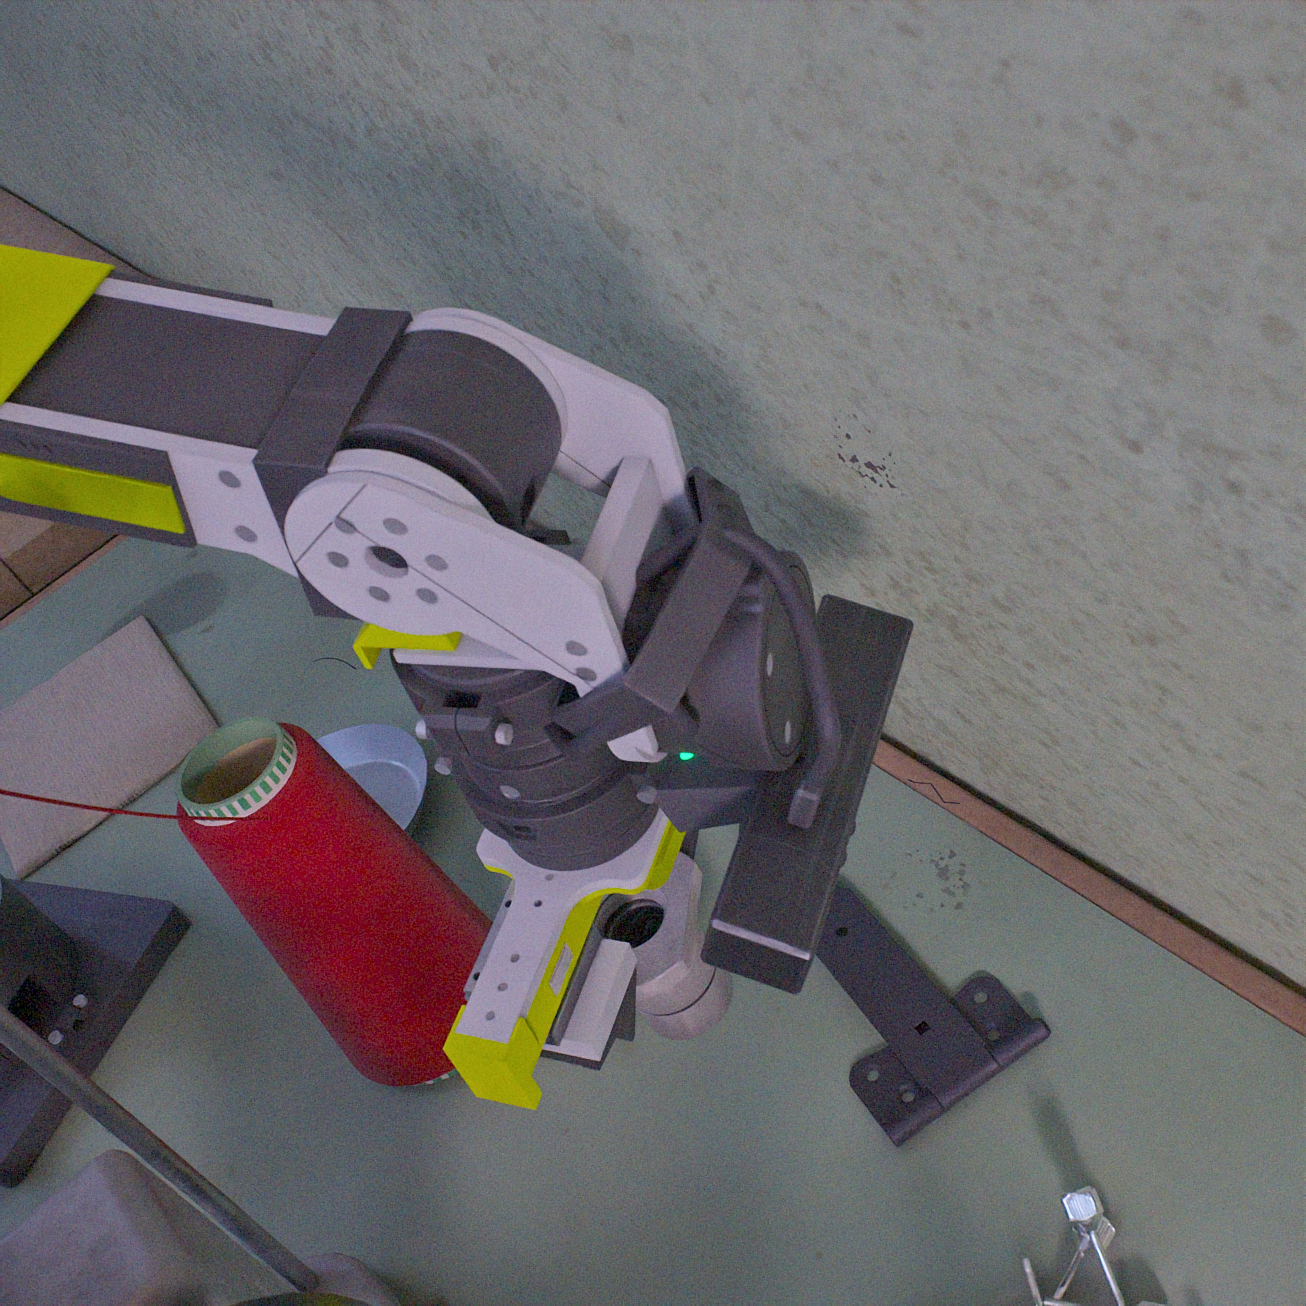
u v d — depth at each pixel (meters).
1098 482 0.462
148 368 0.427
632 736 0.434
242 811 0.585
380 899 0.624
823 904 0.442
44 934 0.777
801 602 0.417
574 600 0.398
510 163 0.633
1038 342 0.438
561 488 0.874
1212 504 0.428
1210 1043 0.572
